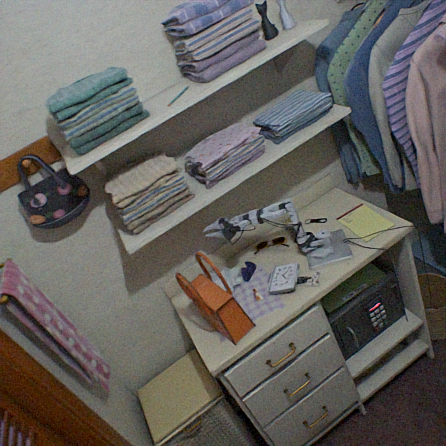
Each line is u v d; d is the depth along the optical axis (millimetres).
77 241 1419
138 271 1566
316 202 1776
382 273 1686
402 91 1222
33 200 1229
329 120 1355
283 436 1595
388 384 1893
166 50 1309
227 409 1615
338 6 1509
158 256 1578
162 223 1259
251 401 1433
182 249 1613
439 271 2016
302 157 1695
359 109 1386
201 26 1095
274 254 1615
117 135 1132
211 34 1123
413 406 1775
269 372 1416
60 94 1090
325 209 1711
